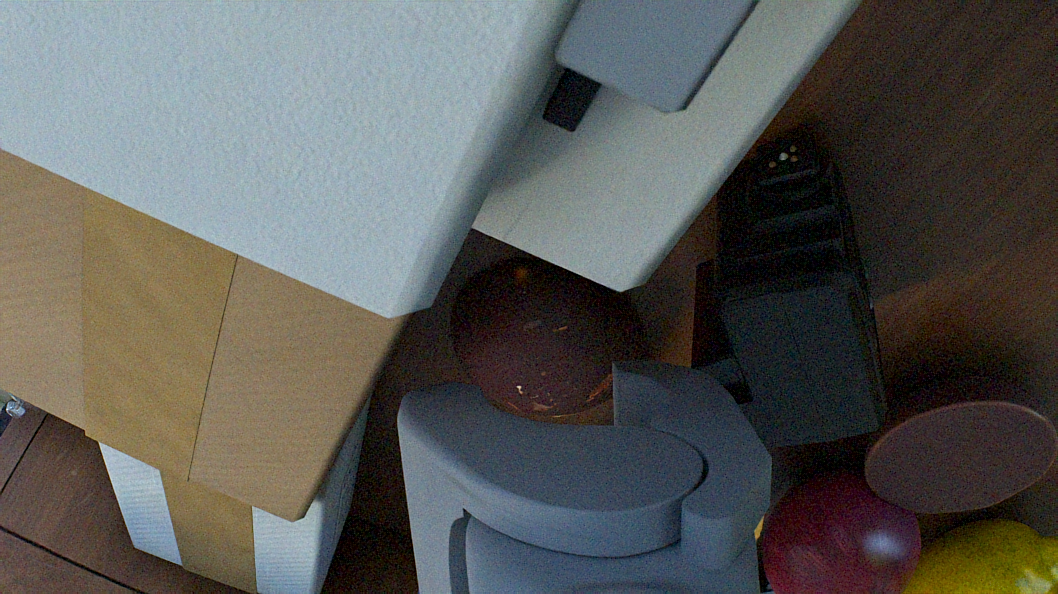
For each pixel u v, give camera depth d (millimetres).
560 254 161
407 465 216
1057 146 253
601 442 189
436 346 389
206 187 124
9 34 108
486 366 346
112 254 227
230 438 290
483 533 175
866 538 349
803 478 413
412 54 101
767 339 254
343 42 101
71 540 450
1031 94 243
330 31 100
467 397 230
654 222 151
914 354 336
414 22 97
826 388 265
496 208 156
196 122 115
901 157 271
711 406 205
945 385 319
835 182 264
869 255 304
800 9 117
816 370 260
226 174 121
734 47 124
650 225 152
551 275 333
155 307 241
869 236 297
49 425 486
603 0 95
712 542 153
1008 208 275
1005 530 383
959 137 260
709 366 276
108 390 284
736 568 158
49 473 468
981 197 275
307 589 436
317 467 291
